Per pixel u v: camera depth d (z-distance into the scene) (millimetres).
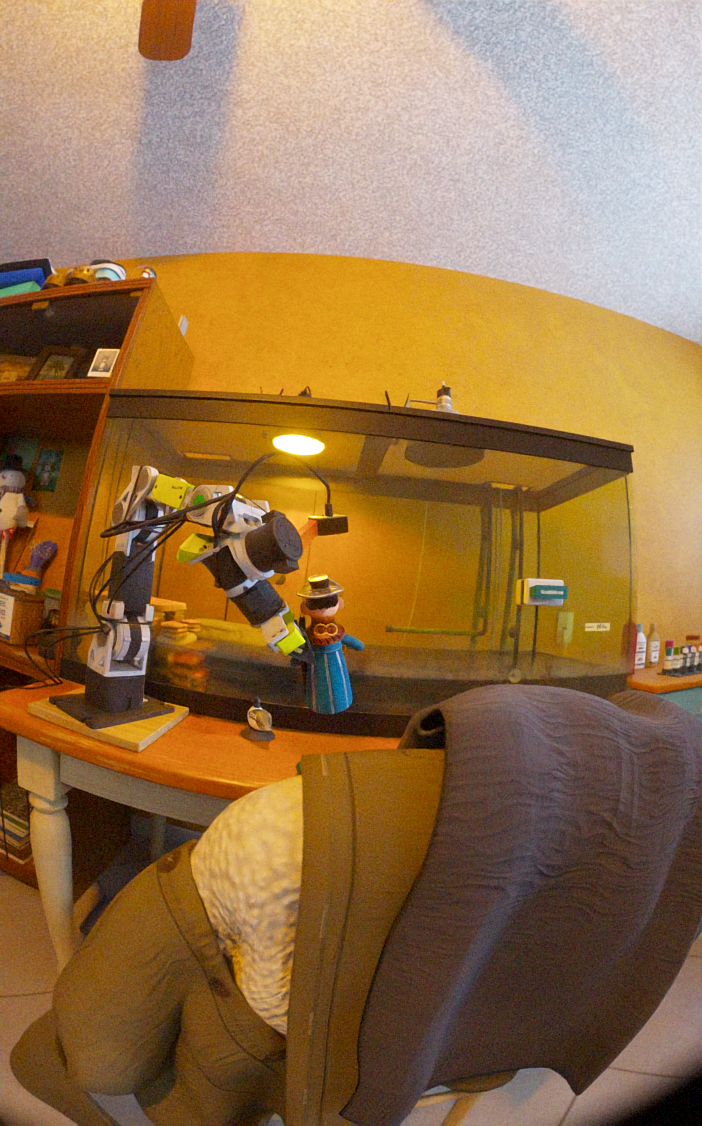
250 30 636
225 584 476
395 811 177
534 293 1538
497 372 1437
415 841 165
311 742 593
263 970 131
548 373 1432
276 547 435
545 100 697
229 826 185
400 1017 96
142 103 871
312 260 1603
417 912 135
